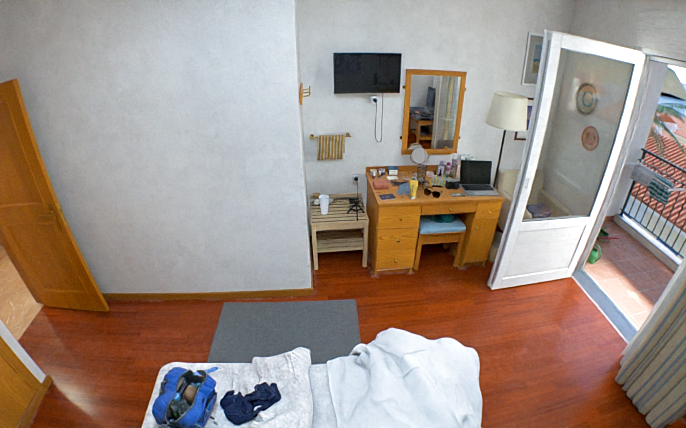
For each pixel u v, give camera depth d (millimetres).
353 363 1605
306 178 3082
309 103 2722
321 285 2875
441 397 1257
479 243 2868
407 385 1347
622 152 2223
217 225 2361
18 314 2366
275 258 2559
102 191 2121
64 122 1824
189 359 2170
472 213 2747
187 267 2537
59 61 1617
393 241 2766
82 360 2054
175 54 1726
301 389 1426
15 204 1919
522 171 2201
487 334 2340
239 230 2400
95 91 1759
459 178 2949
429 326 2446
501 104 2555
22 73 1600
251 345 2282
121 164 2037
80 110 1804
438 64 2620
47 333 2228
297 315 2542
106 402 1794
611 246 3228
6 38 1461
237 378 1527
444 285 2838
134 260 2459
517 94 2675
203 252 2474
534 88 2766
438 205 2620
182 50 1720
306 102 2715
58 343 2157
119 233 2316
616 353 2027
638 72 1803
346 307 2615
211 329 2424
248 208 2312
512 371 2036
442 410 1205
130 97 1817
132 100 1829
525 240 2506
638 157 3246
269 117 1995
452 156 3003
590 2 2145
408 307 2628
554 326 2340
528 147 2099
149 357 2153
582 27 2315
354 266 3094
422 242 2875
